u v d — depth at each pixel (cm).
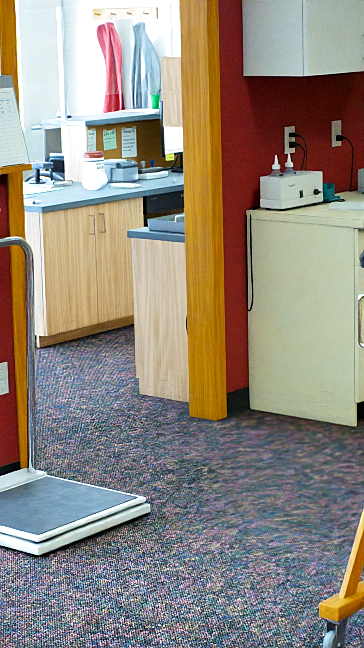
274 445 637.7
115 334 860.7
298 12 646.2
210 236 662.6
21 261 578.2
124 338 849.8
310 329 668.6
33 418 578.1
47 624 458.9
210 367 674.3
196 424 672.6
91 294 847.5
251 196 682.0
